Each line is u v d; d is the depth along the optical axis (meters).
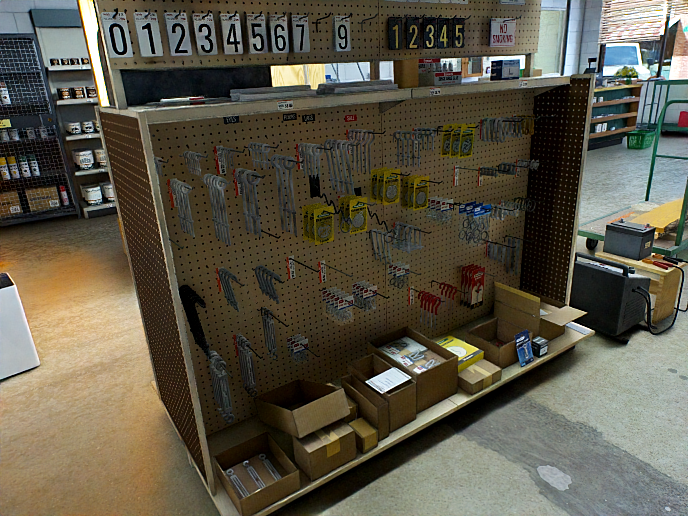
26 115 5.059
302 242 1.758
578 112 2.101
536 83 1.979
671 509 1.502
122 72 1.327
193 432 1.521
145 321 1.816
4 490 1.718
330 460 1.542
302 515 1.553
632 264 2.551
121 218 1.702
